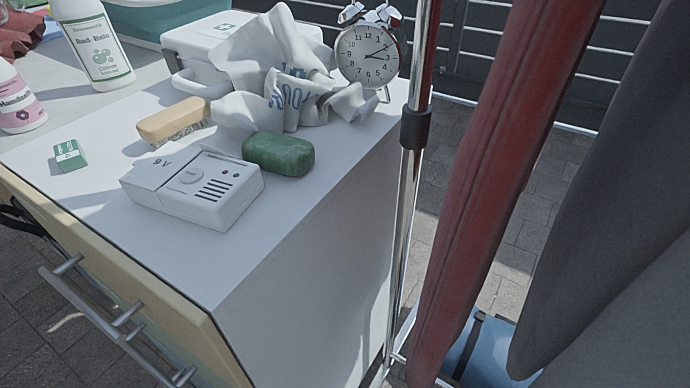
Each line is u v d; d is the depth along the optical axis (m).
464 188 0.190
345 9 0.460
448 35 1.917
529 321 0.339
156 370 0.520
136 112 0.525
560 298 0.257
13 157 0.450
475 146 0.174
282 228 0.348
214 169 0.365
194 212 0.339
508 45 0.143
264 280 0.338
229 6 0.777
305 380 0.546
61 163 0.413
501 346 0.870
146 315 0.470
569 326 0.245
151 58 0.727
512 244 1.324
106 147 0.460
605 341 0.163
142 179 0.357
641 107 0.268
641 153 0.204
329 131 0.473
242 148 0.404
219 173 0.360
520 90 0.139
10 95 0.496
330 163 0.422
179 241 0.340
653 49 0.349
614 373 0.168
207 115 0.478
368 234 0.553
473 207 0.185
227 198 0.335
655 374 0.153
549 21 0.122
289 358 0.460
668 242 0.156
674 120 0.168
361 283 0.616
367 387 0.977
